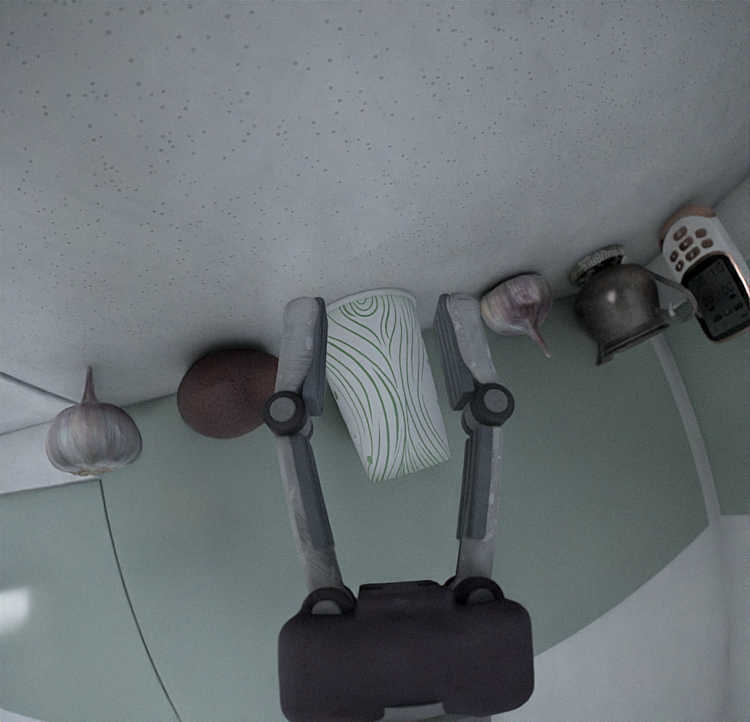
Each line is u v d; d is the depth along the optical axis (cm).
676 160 14.5
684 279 22.4
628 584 23.9
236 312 18.9
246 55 6.6
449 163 12.6
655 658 20.8
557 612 23.1
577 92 9.7
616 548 25.3
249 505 25.1
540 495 26.9
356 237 15.8
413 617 5.9
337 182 12.2
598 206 18.3
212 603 21.9
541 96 9.9
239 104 8.0
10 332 12.3
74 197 8.3
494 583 6.6
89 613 19.7
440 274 21.9
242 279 16.2
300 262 16.4
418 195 14.1
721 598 22.9
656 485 27.6
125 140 7.5
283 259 15.8
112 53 5.1
